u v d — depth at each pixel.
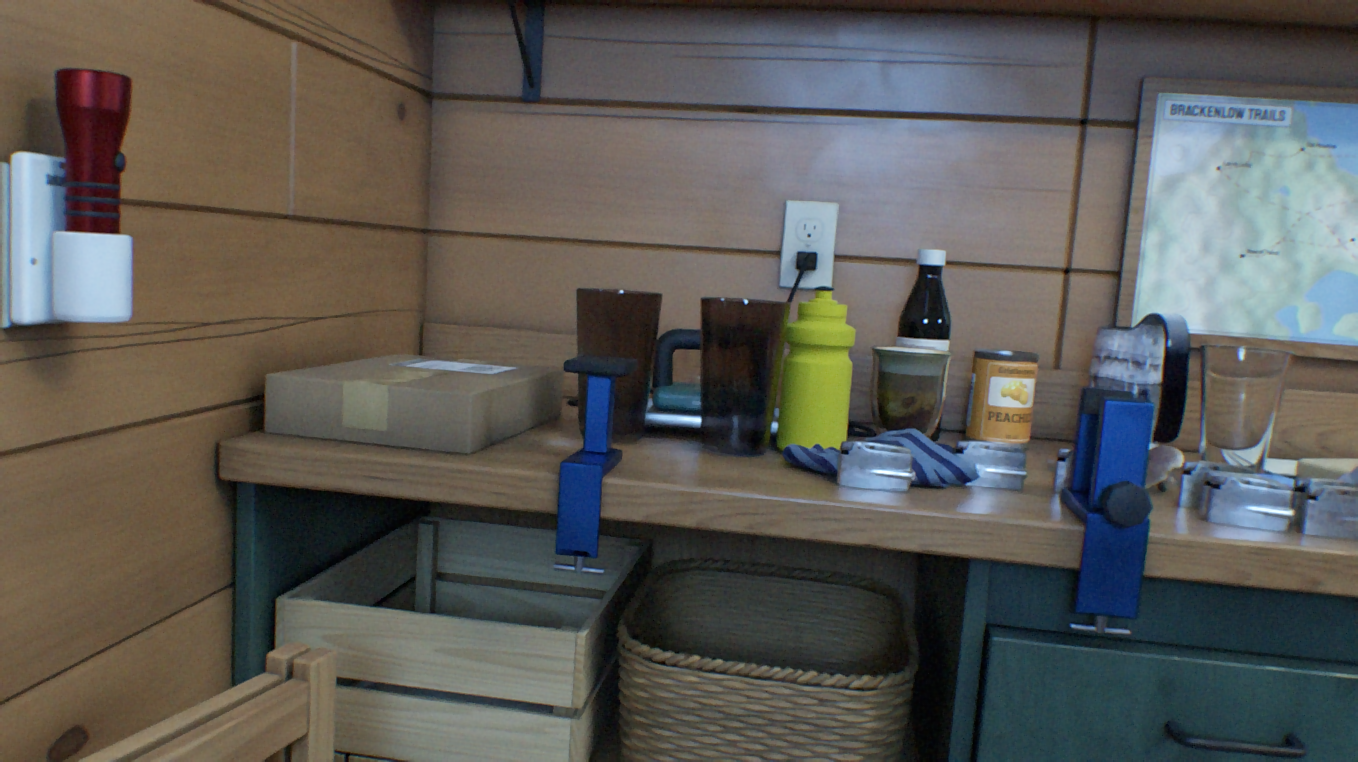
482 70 1.519
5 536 0.800
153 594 0.991
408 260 1.500
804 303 1.177
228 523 1.106
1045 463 1.241
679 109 1.481
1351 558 0.899
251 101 1.080
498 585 1.593
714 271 1.498
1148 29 1.367
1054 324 1.430
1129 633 0.947
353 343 1.352
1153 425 1.271
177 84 0.959
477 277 1.557
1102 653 0.959
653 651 1.104
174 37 0.948
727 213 1.485
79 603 0.890
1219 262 1.371
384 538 1.409
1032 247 1.423
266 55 1.100
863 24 1.425
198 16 0.980
